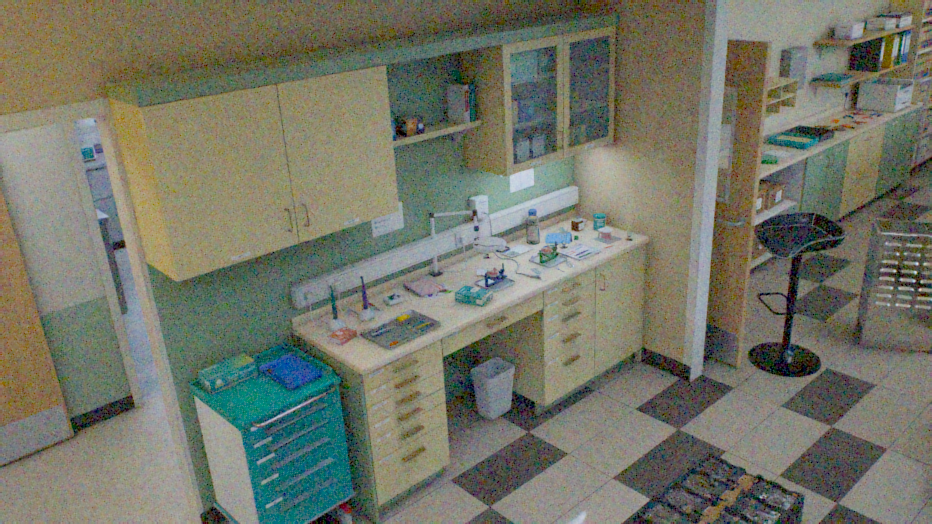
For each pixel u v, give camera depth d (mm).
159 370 3572
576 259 4527
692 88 4291
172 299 3444
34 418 4503
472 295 4036
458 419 4667
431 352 3800
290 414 3404
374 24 3796
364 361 3555
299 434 3436
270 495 3437
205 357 3629
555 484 4066
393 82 3953
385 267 4155
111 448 4573
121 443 4616
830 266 6448
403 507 3962
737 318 4908
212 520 3890
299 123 3272
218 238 3156
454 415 4708
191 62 3239
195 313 3537
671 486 3778
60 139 4276
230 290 3628
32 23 2812
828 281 6182
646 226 4816
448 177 4376
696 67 4234
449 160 4348
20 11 2777
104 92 3038
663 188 4636
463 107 4135
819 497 3867
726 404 4665
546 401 4561
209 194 3081
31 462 4485
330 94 3337
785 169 6564
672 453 4256
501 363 4702
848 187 7154
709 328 5099
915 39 7783
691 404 4684
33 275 4362
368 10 3753
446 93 4209
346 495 3770
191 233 3072
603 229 4809
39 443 4559
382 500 3834
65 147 4304
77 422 4741
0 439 4404
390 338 3744
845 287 6065
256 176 3200
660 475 4089
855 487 3921
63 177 4337
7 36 2770
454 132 4291
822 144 6602
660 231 4747
